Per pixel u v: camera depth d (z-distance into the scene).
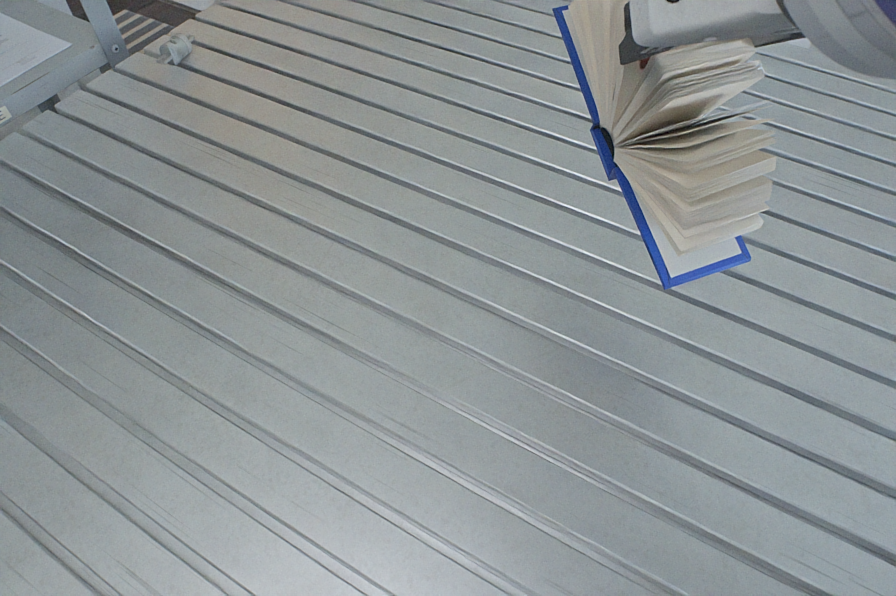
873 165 0.655
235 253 0.597
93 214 0.653
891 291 0.552
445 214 0.622
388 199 0.637
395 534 0.432
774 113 0.712
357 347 0.529
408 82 0.763
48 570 0.420
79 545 0.431
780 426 0.474
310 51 0.812
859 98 0.728
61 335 0.543
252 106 0.741
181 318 0.566
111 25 0.881
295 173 0.666
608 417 0.487
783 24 0.257
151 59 0.814
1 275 0.588
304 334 0.537
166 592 0.411
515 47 0.815
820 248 0.584
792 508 0.442
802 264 0.583
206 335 0.554
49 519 0.442
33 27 0.918
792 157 0.668
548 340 0.528
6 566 0.422
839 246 0.585
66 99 0.764
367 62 0.792
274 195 0.645
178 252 0.600
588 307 0.549
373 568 0.419
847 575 0.406
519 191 0.647
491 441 0.473
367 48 0.820
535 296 0.557
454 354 0.522
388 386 0.505
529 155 0.674
